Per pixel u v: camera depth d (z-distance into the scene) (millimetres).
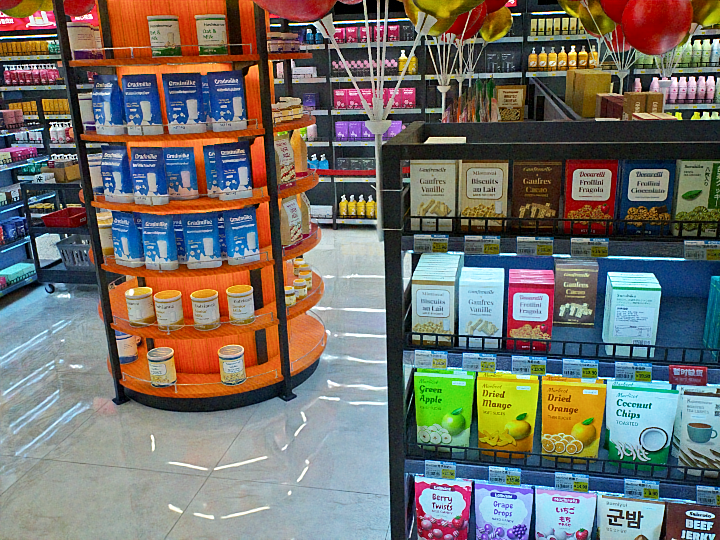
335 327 4289
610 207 1271
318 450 2951
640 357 1345
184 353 3396
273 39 3055
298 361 3527
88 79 6820
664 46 2202
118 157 3012
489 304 1383
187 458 2925
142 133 2859
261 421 3204
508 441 1476
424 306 1409
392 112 6219
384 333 4171
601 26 3359
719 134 1536
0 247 4826
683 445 1405
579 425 1441
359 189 6922
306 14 1176
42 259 5598
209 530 2471
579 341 1345
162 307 3142
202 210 3166
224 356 3241
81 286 5257
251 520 2517
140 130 2899
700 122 1537
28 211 4900
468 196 1328
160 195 2966
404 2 2375
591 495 1505
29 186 4828
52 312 4721
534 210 1309
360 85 6595
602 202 1271
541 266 1718
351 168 6533
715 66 5557
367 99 6291
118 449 3012
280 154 3175
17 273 5041
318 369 3719
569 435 1447
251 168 3218
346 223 6961
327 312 4547
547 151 1236
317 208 6723
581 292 1471
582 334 1463
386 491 2658
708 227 1247
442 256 1546
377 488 2678
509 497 1539
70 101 2967
